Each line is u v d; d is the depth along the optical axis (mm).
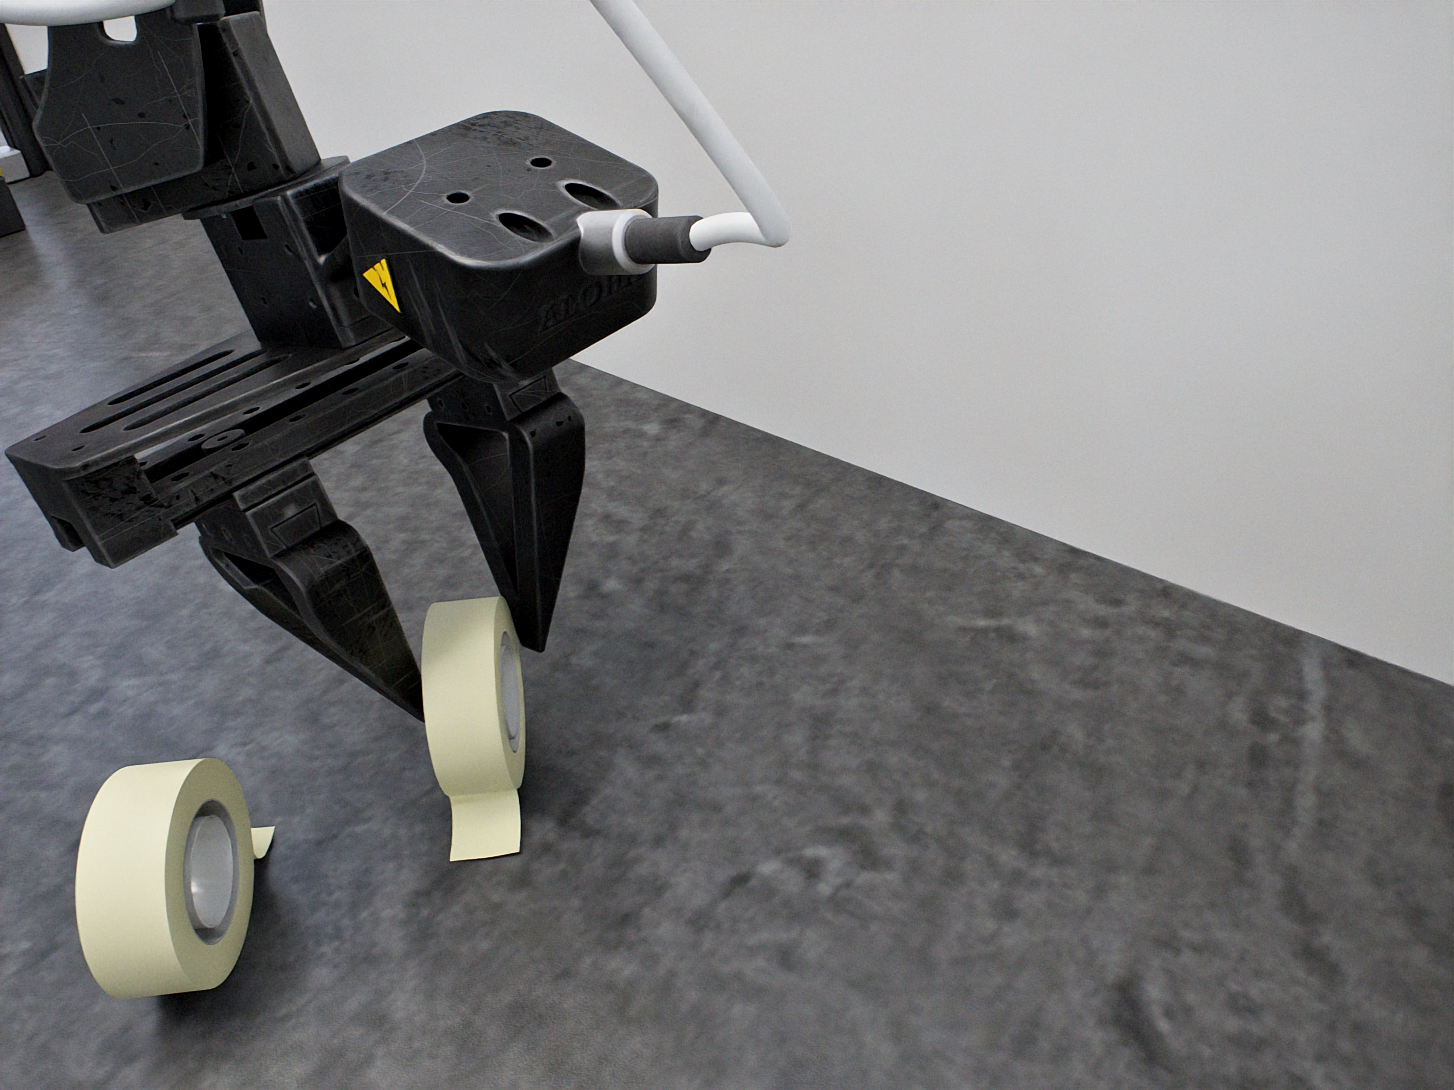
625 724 371
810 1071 280
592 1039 288
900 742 360
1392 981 292
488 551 358
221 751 370
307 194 252
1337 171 317
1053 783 345
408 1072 284
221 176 270
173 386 281
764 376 488
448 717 317
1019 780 347
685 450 496
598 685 386
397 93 544
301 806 351
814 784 349
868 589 419
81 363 580
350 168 222
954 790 345
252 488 275
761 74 415
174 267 667
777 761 356
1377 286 325
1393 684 371
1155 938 304
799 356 470
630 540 448
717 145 176
